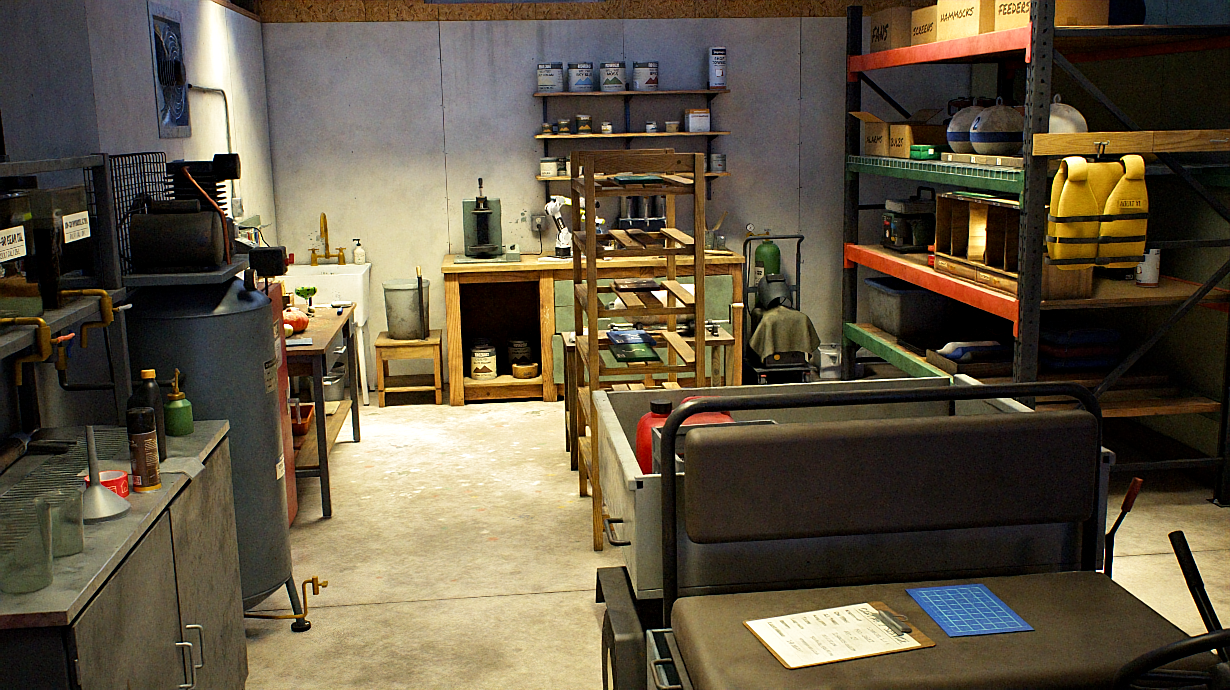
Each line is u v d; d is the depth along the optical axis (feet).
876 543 9.064
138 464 9.278
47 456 10.424
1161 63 19.377
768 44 26.255
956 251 19.546
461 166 25.989
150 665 8.706
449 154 25.910
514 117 25.920
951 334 23.513
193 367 12.436
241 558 12.994
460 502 18.432
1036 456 8.598
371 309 26.355
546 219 26.422
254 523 13.051
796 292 26.493
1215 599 14.239
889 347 22.298
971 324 23.341
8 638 7.103
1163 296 17.133
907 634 7.634
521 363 25.397
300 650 13.352
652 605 10.371
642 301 16.232
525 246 26.482
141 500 9.139
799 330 25.238
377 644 13.466
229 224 13.518
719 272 24.774
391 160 25.794
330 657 13.162
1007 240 17.476
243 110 22.726
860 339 24.003
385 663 12.989
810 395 8.602
